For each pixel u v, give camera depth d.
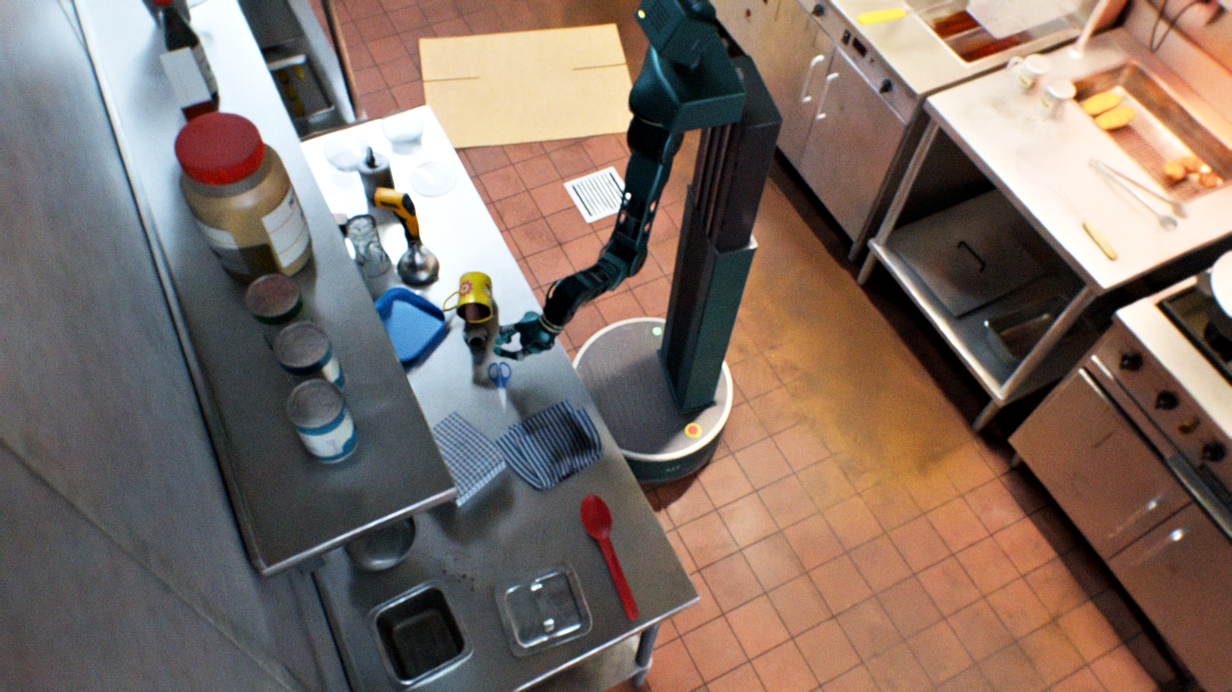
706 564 2.918
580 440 2.125
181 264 1.514
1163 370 2.297
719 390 2.967
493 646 1.878
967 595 2.903
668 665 2.751
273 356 1.431
